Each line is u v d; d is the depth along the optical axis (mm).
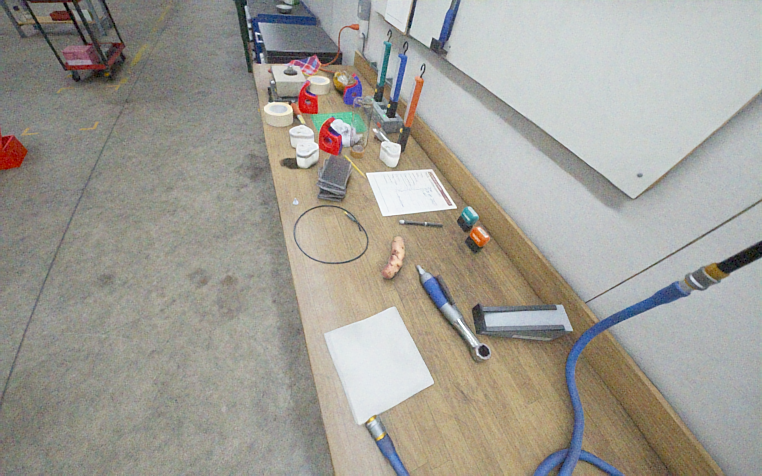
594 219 557
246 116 2766
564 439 488
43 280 1367
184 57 3568
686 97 377
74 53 2620
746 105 333
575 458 443
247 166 2243
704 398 424
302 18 2148
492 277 723
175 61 3444
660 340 478
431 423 479
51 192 1758
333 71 1541
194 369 1227
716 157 372
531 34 585
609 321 470
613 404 543
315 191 843
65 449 957
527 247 709
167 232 1699
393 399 492
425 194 911
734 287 375
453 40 817
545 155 636
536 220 692
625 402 533
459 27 783
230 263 1625
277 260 1690
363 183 904
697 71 359
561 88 549
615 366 543
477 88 795
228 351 1303
